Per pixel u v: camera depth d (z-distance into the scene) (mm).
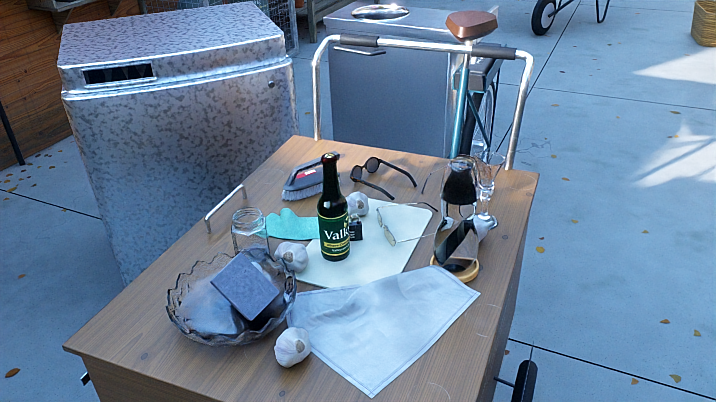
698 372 1875
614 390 1827
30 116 3317
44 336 2119
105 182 1911
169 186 1975
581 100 3769
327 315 1010
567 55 4520
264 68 1915
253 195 1390
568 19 5364
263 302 996
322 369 928
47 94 3387
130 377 971
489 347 955
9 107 3191
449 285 1081
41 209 2867
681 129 3361
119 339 1000
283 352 900
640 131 3358
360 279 1106
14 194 3001
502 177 1420
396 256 1163
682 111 3570
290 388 898
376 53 1519
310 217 1297
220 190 2051
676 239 2477
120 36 1968
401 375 912
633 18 5316
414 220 1269
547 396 1816
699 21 4611
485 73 2191
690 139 3251
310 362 941
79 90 1766
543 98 3819
